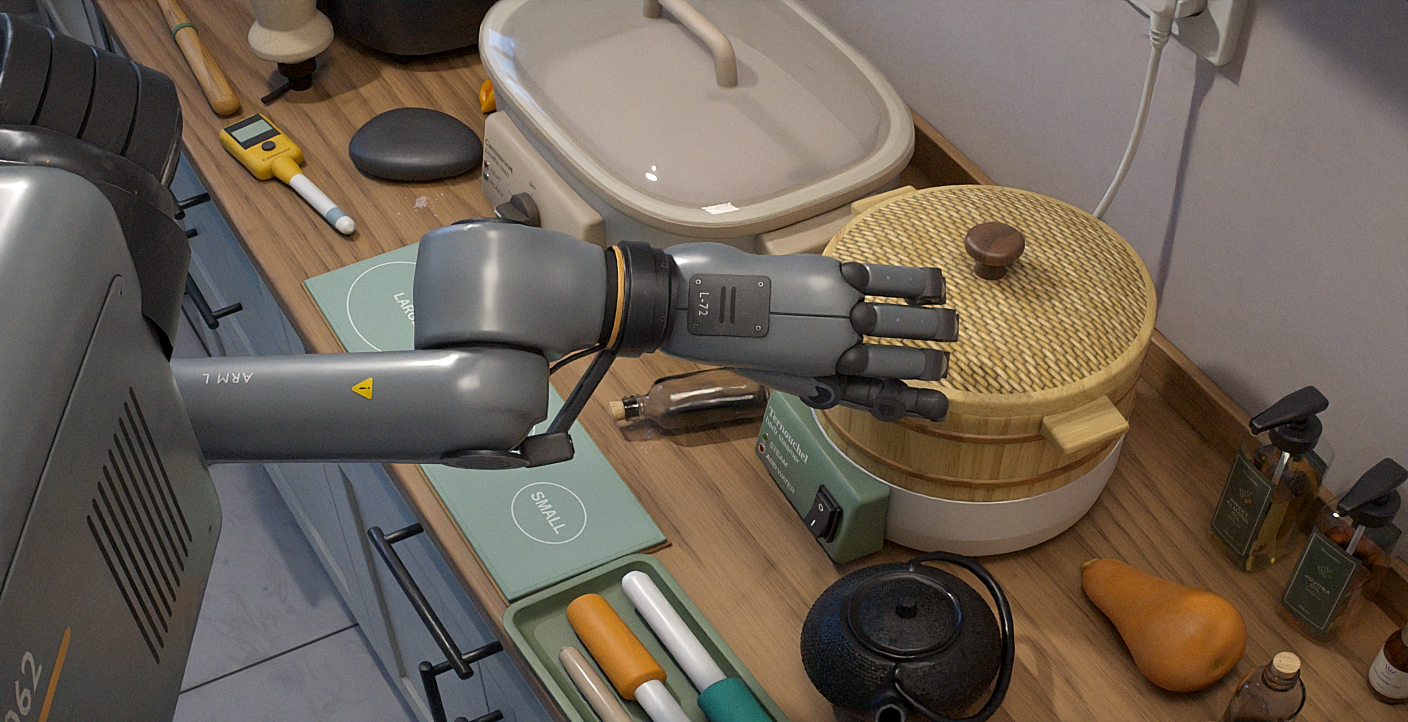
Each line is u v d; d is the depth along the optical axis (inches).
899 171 49.07
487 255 35.92
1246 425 47.17
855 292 37.13
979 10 50.80
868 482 44.27
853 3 56.91
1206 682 42.26
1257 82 41.63
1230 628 41.98
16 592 21.97
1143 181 47.44
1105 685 43.58
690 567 46.29
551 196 50.51
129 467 26.21
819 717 43.10
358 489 61.74
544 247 36.42
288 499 82.95
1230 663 42.29
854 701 41.06
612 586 45.67
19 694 22.00
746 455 48.88
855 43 57.94
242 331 73.38
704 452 48.97
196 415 36.15
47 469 23.03
